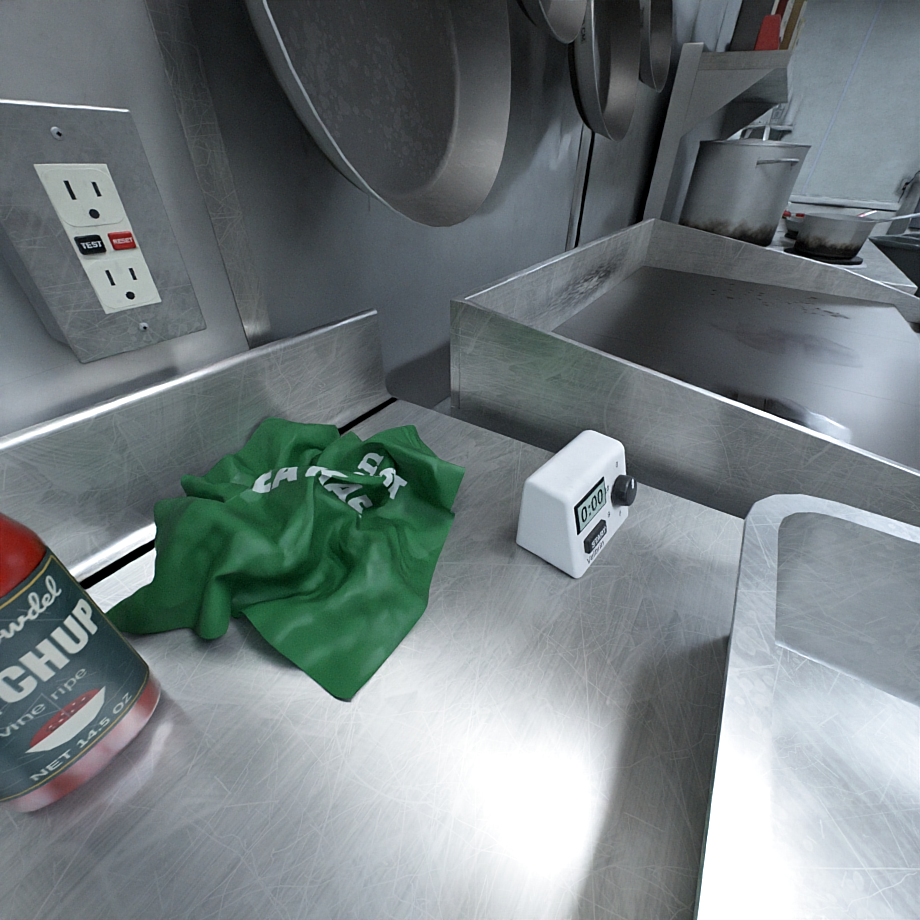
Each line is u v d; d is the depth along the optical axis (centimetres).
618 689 25.3
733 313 82.8
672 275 106.7
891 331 77.9
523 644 27.3
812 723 24.1
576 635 27.9
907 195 448.0
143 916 17.2
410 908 17.7
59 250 24.0
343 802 20.4
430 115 43.7
